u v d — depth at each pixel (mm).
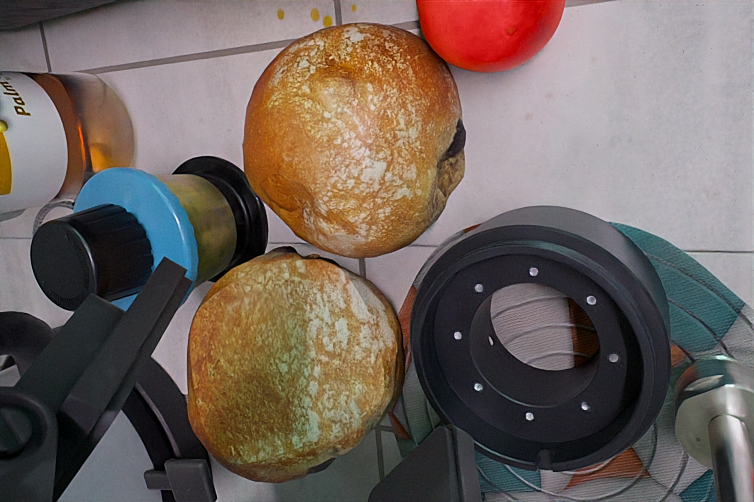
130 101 342
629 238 243
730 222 231
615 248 219
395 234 247
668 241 241
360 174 226
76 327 99
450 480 120
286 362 260
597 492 276
